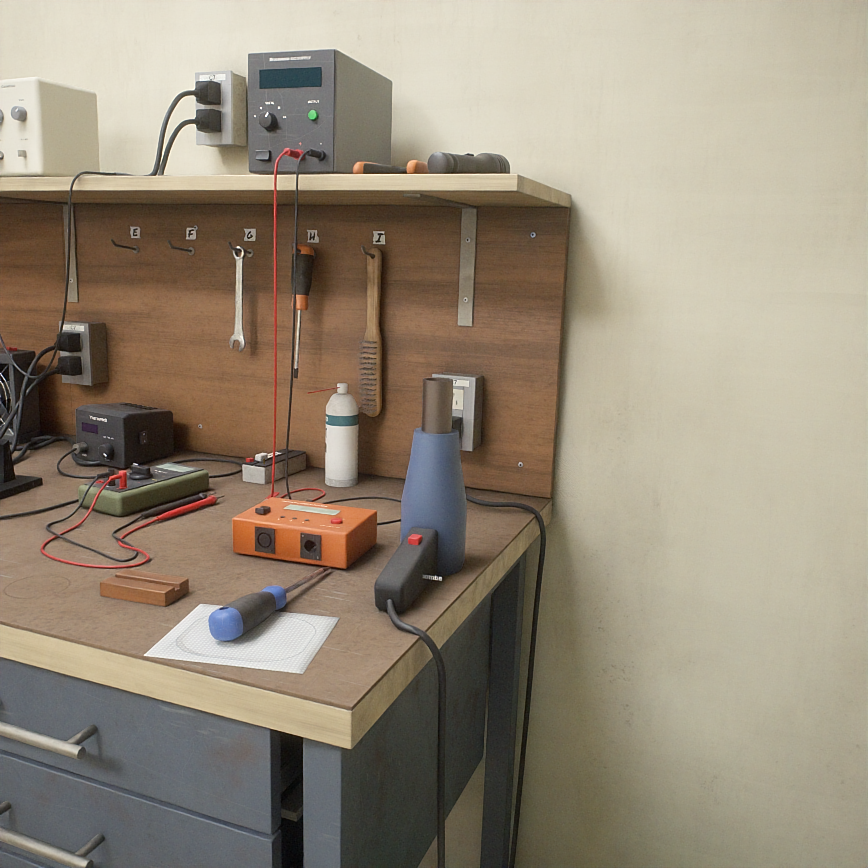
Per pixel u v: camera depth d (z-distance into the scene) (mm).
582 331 1268
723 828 1329
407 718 1013
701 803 1334
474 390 1270
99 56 1488
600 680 1359
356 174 1040
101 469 1394
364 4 1297
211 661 752
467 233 1274
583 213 1236
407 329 1341
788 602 1230
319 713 698
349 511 1050
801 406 1176
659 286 1216
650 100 1175
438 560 967
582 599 1345
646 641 1319
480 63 1250
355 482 1352
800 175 1124
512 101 1244
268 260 1409
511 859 1268
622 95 1187
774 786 1287
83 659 786
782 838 1297
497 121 1257
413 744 1043
